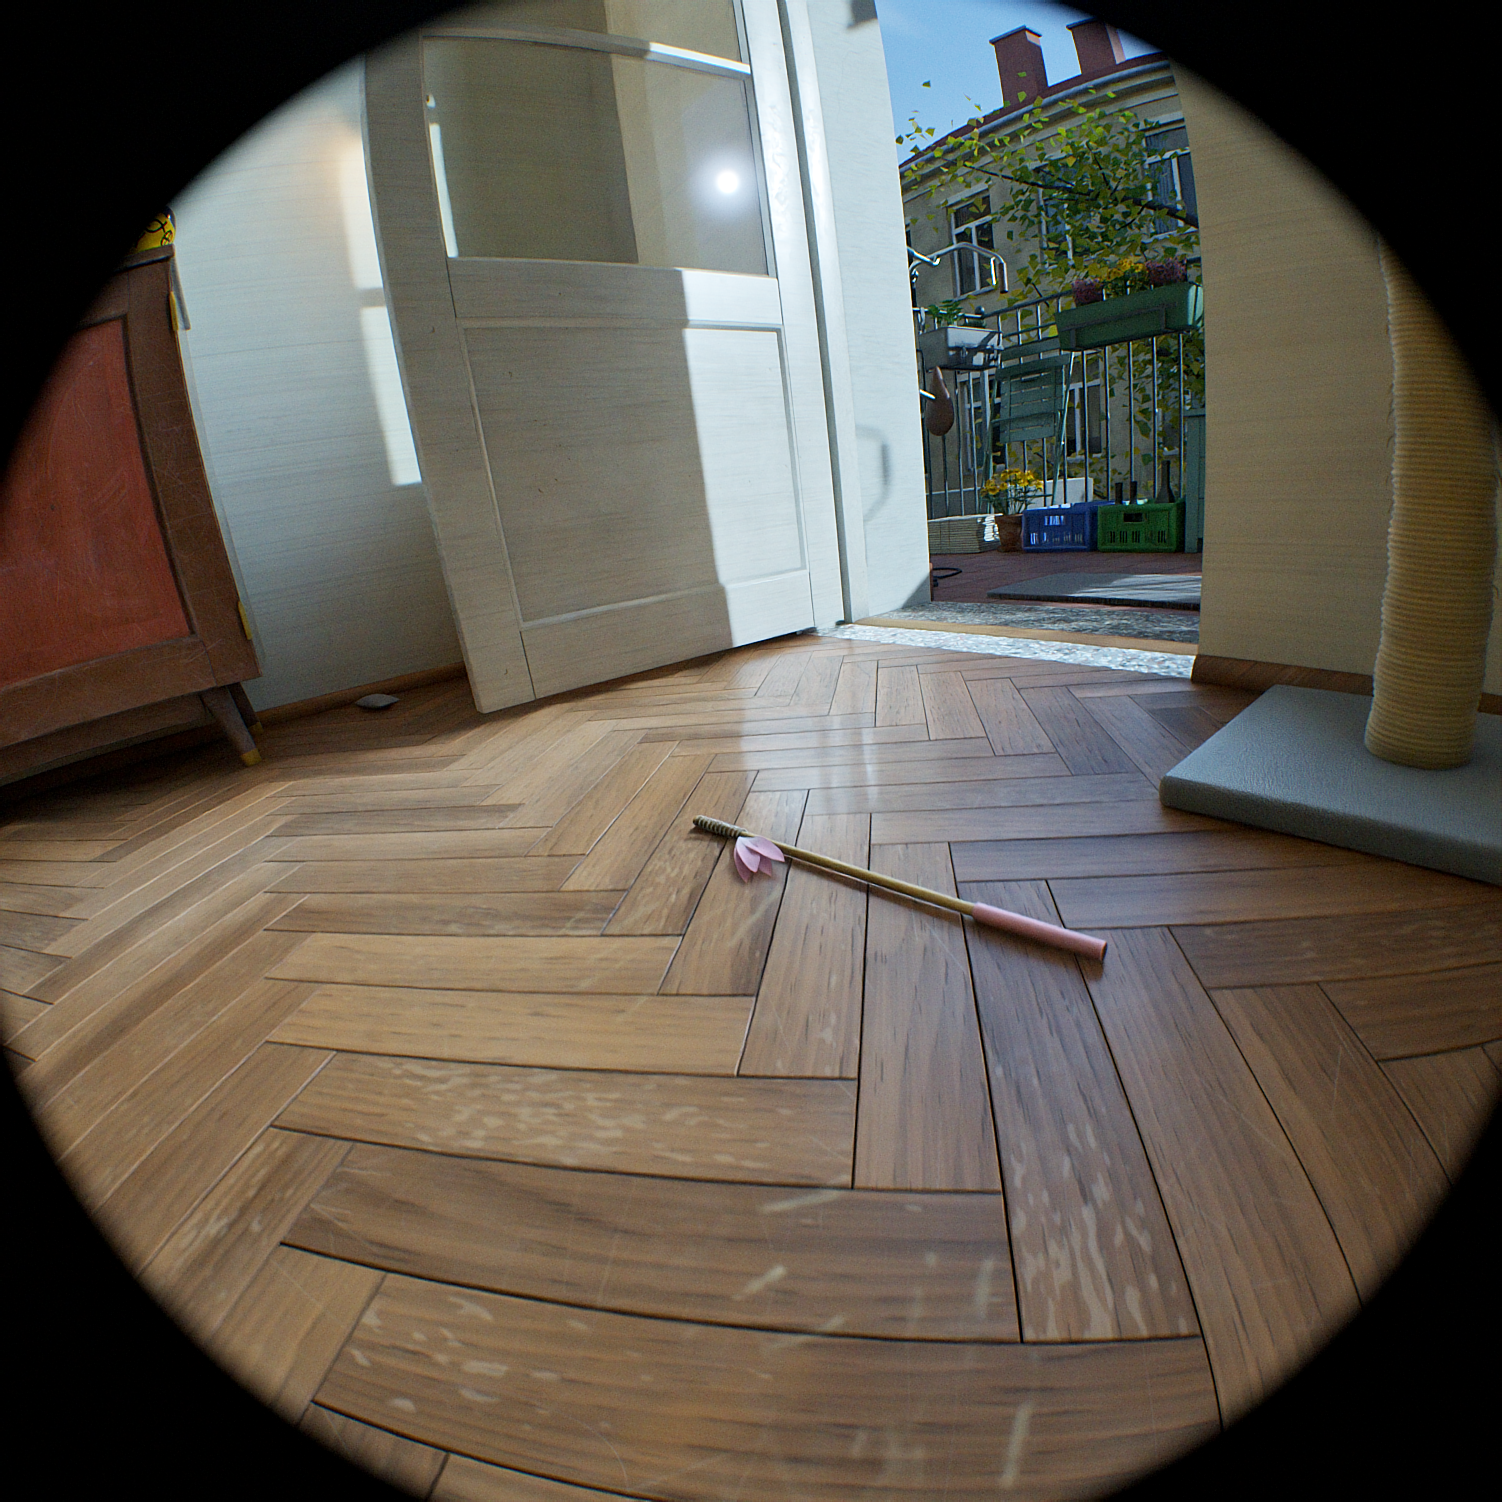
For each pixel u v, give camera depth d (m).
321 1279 0.282
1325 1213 0.262
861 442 1.655
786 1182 0.317
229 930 0.610
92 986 0.532
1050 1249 0.267
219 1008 0.493
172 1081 0.415
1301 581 0.812
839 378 1.539
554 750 1.019
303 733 1.356
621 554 1.297
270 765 1.157
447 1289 0.278
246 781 1.082
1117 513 2.457
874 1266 0.273
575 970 0.499
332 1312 0.267
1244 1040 0.353
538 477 1.177
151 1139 0.365
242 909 0.648
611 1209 0.313
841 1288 0.266
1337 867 0.486
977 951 0.463
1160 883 0.506
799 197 1.347
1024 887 0.527
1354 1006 0.357
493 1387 0.237
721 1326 0.266
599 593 1.287
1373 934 0.410
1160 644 1.137
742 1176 0.323
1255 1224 0.257
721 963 0.486
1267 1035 0.352
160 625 1.009
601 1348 0.251
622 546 1.295
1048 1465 0.190
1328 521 0.766
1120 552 2.498
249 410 1.335
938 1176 0.310
